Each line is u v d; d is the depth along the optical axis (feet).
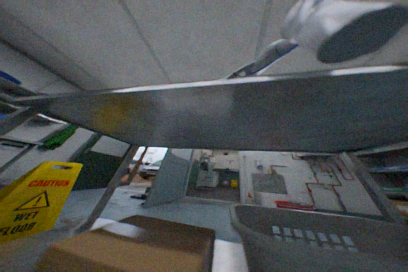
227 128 1.678
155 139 2.525
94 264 0.550
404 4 3.098
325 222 1.384
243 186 7.255
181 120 1.545
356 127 1.369
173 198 6.333
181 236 0.835
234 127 1.628
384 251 1.154
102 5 3.575
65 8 3.711
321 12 0.733
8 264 1.056
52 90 6.242
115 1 3.468
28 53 5.343
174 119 1.532
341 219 1.389
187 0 3.334
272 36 4.003
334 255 0.599
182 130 1.890
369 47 0.651
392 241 1.172
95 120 1.769
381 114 1.100
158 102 1.190
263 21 3.638
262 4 3.296
